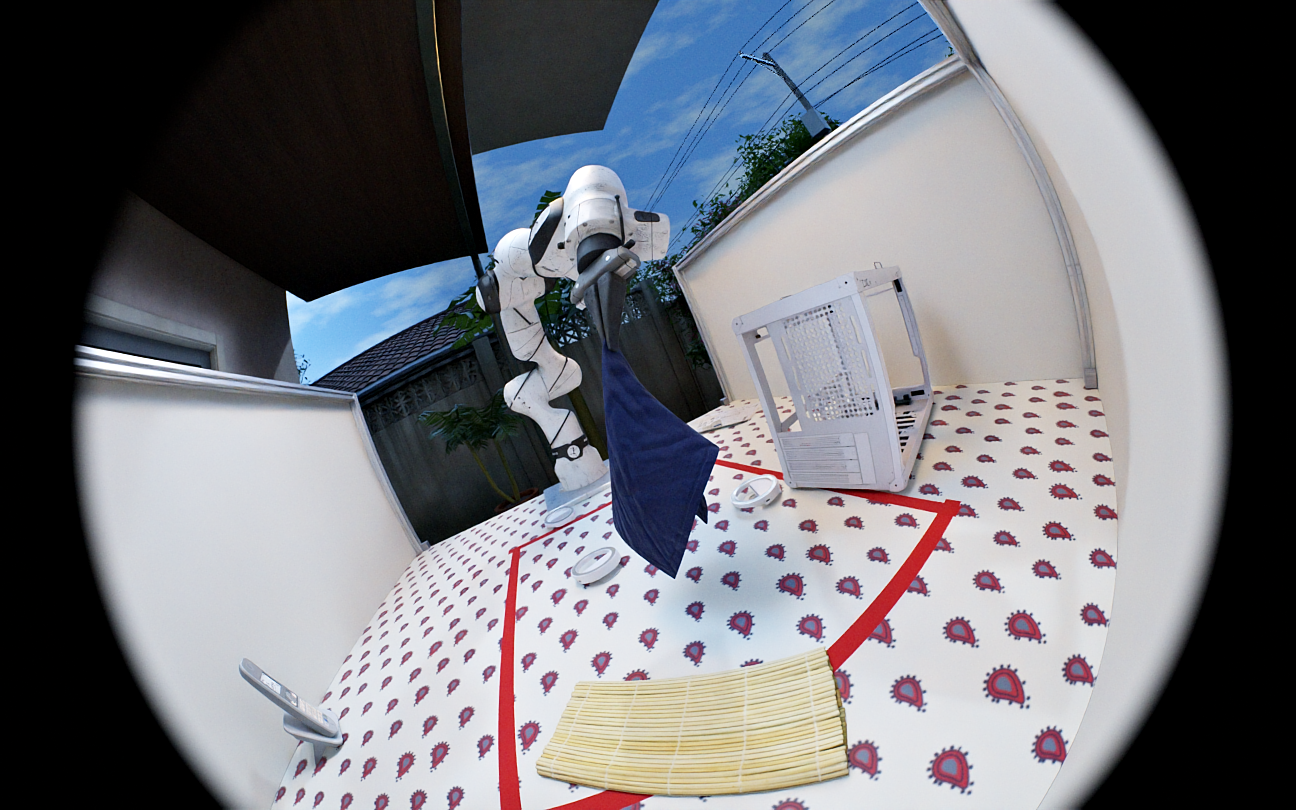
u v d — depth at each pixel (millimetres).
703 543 469
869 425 359
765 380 487
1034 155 151
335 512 583
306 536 432
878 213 531
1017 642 98
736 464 714
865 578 264
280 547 335
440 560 806
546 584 509
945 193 370
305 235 1035
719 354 1361
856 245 625
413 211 1417
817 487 461
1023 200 230
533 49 1232
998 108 153
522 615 432
